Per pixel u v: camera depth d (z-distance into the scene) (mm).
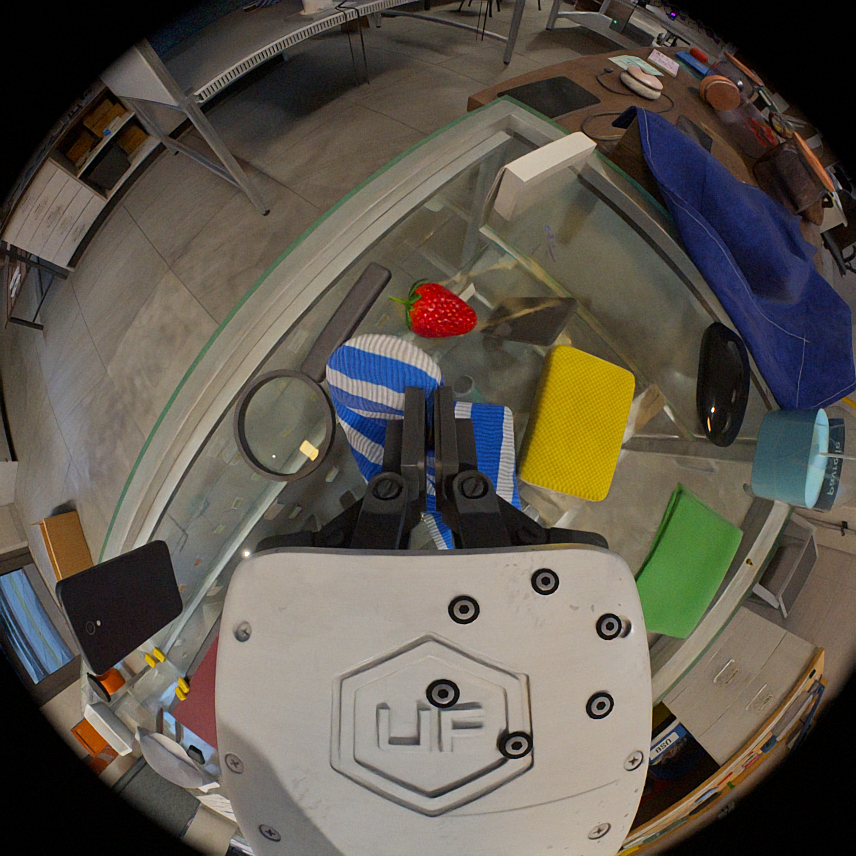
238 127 1167
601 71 291
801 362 206
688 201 205
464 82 1194
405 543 115
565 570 71
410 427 119
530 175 179
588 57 291
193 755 209
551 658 57
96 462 1145
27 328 1118
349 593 68
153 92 337
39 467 1125
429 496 225
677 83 297
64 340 1137
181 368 1161
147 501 245
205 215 1165
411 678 56
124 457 1152
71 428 1140
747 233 175
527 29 1212
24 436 1118
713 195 179
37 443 1125
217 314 1167
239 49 410
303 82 1175
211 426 258
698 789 308
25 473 1116
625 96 291
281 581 69
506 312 460
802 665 364
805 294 197
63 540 951
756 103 246
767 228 159
